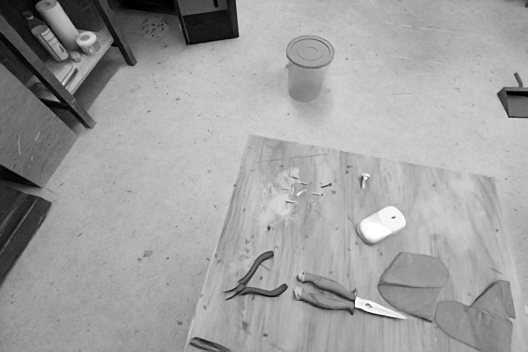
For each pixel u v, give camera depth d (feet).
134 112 5.321
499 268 1.723
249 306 1.612
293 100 5.491
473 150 4.921
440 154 4.876
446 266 1.728
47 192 4.482
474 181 2.024
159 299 3.713
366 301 1.584
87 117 4.943
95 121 5.209
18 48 3.584
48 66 4.742
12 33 3.480
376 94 5.581
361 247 1.783
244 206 1.920
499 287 1.616
